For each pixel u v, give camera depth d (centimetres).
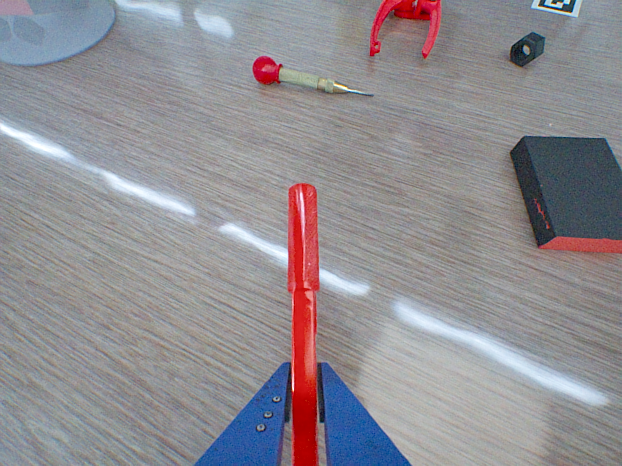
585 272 21.4
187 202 25.6
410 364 19.0
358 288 21.5
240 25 38.3
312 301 12.6
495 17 37.0
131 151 28.6
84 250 23.8
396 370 18.9
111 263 23.1
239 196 25.7
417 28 36.5
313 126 29.3
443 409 17.8
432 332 19.9
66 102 32.4
